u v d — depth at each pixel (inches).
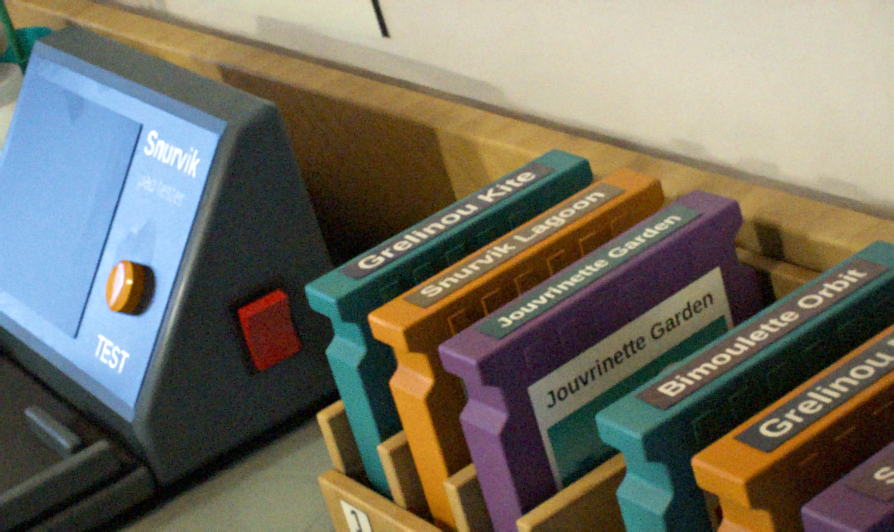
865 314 19.37
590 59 26.15
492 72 28.28
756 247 22.75
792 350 18.97
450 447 21.93
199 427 26.22
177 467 26.19
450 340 20.75
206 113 26.10
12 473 26.61
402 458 22.69
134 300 26.36
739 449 17.58
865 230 21.59
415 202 28.96
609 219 22.49
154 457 26.03
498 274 21.82
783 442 17.49
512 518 21.14
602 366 21.14
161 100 27.18
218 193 25.63
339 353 22.98
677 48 24.53
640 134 26.00
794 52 22.81
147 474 26.02
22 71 35.03
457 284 21.79
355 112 29.21
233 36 34.77
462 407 21.91
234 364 26.27
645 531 18.92
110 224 27.54
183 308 25.74
